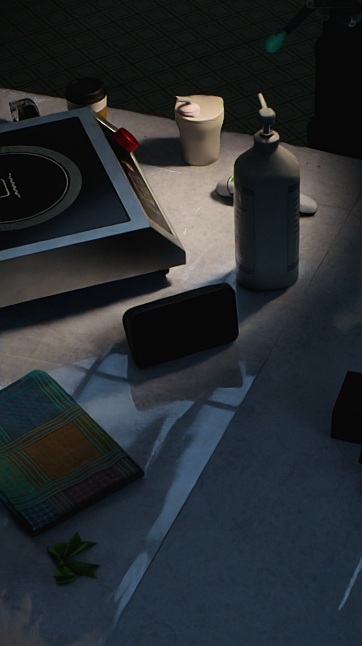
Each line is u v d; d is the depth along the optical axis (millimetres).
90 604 1747
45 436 1902
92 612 1740
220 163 2288
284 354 2003
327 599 1740
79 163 2118
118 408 1949
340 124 2448
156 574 1771
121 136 2166
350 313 2053
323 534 1802
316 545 1792
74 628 1726
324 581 1757
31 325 2059
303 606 1735
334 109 2431
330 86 2402
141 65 3834
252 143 2321
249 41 3897
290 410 1936
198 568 1776
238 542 1799
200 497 1845
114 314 2067
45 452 1886
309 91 3727
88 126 2179
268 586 1755
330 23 2325
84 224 2024
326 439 1901
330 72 2381
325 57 2374
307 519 1818
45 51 3902
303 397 1950
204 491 1851
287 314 2053
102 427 1928
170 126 2359
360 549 1785
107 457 1876
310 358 1997
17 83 3802
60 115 2202
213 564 1779
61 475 1861
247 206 1972
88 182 2087
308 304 2065
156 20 3987
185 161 2295
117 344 2027
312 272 2108
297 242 2038
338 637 1705
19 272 2006
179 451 1896
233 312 1988
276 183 1940
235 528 1813
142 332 1955
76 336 2041
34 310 2079
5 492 1836
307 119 3644
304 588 1751
